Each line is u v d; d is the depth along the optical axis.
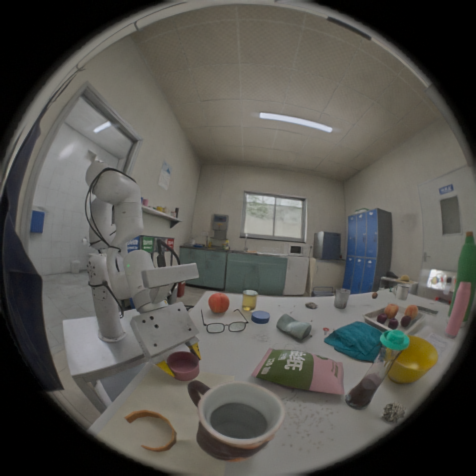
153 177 1.660
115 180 0.254
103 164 0.253
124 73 0.480
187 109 1.596
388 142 1.282
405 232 1.357
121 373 0.331
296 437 0.053
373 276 1.689
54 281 1.042
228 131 2.182
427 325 0.154
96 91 0.361
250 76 1.018
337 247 2.766
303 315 0.502
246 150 2.767
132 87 0.693
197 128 2.087
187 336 0.231
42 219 0.924
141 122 1.095
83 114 0.902
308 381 0.151
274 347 0.311
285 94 1.231
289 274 2.755
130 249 1.347
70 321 0.250
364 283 1.878
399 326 0.248
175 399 0.123
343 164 2.507
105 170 0.238
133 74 0.582
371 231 1.858
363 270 1.969
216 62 0.809
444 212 0.551
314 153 2.446
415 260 1.100
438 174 0.539
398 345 0.076
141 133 1.172
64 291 1.008
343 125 1.457
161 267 0.182
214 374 0.205
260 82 1.099
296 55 0.601
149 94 0.978
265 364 0.214
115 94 0.566
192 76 0.987
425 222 0.876
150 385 0.135
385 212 1.694
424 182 0.799
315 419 0.079
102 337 0.279
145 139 1.279
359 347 0.219
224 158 3.161
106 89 0.441
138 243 1.489
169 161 1.967
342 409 0.079
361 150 1.838
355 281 2.139
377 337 0.224
